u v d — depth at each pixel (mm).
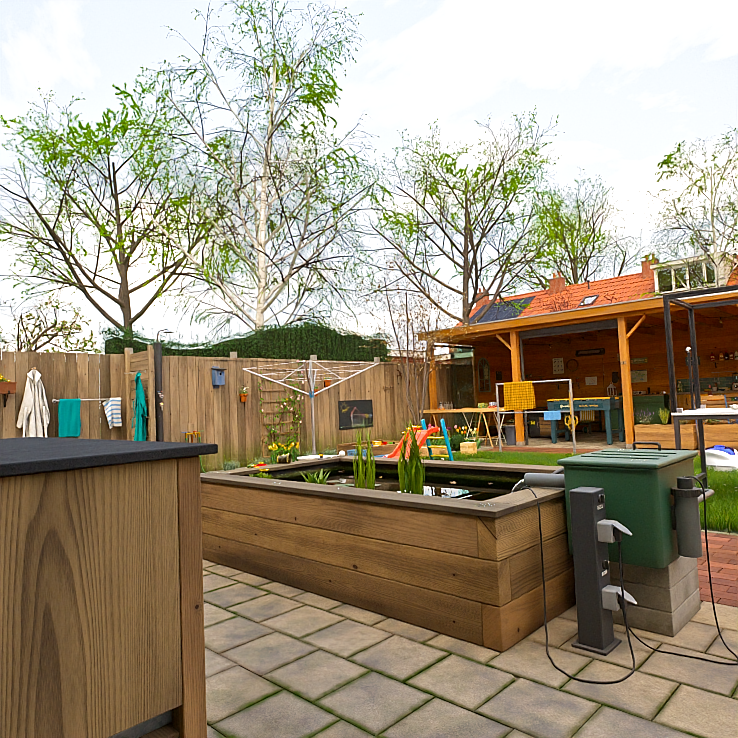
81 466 967
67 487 969
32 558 924
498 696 1922
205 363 8910
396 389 12123
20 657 902
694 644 2246
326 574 2966
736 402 9392
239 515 3534
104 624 996
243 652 2356
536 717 1787
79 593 971
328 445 10626
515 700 1892
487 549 2295
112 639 1004
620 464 2377
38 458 966
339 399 10912
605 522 2243
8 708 886
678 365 13101
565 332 10797
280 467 4283
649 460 2398
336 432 10795
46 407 7133
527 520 2451
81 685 963
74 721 951
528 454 9030
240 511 3527
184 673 1092
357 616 2695
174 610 1089
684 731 1684
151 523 1069
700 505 4588
